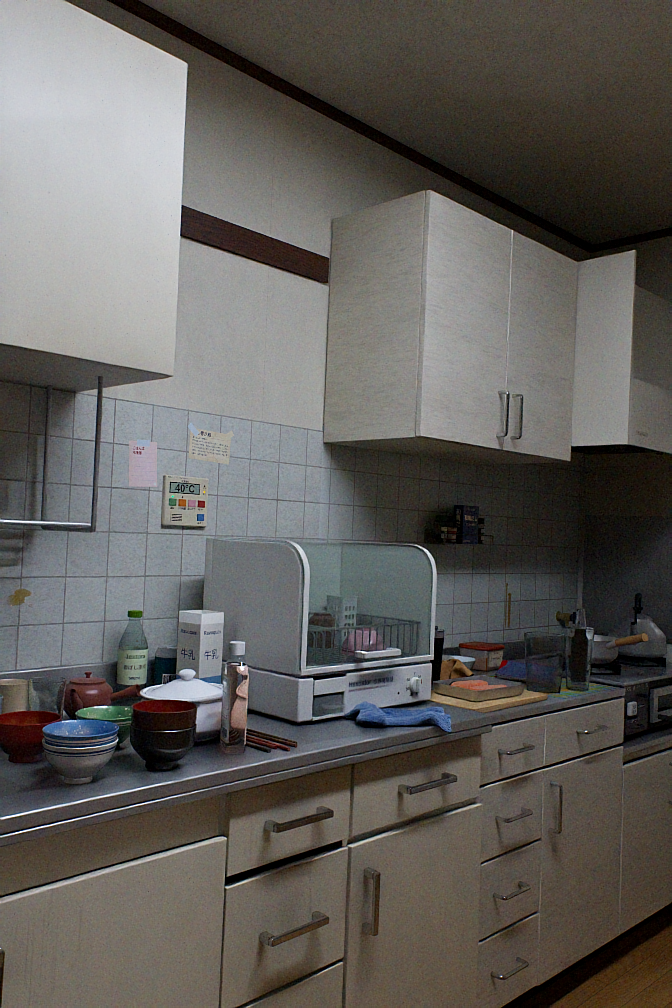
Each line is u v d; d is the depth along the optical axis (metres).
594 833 2.448
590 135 2.554
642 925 2.837
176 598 2.099
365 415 2.337
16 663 1.817
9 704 1.688
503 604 3.097
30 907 1.235
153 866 1.378
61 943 1.269
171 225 1.651
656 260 3.312
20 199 1.442
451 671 2.452
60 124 1.491
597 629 3.399
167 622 2.081
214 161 2.174
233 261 2.219
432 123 2.516
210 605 2.012
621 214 3.152
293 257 2.349
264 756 1.552
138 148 1.599
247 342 2.254
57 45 1.486
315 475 2.425
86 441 1.925
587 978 2.486
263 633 1.877
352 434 2.367
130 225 1.588
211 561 2.018
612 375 2.654
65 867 1.291
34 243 1.459
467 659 2.773
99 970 1.313
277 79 2.292
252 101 2.259
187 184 2.117
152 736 1.415
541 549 3.272
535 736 2.228
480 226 2.375
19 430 1.816
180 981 1.418
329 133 2.458
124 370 1.615
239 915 1.508
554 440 2.661
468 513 2.835
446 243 2.270
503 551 3.093
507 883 2.142
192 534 2.130
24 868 1.246
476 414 2.373
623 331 2.636
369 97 2.382
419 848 1.849
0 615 1.792
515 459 2.718
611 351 2.660
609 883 2.512
